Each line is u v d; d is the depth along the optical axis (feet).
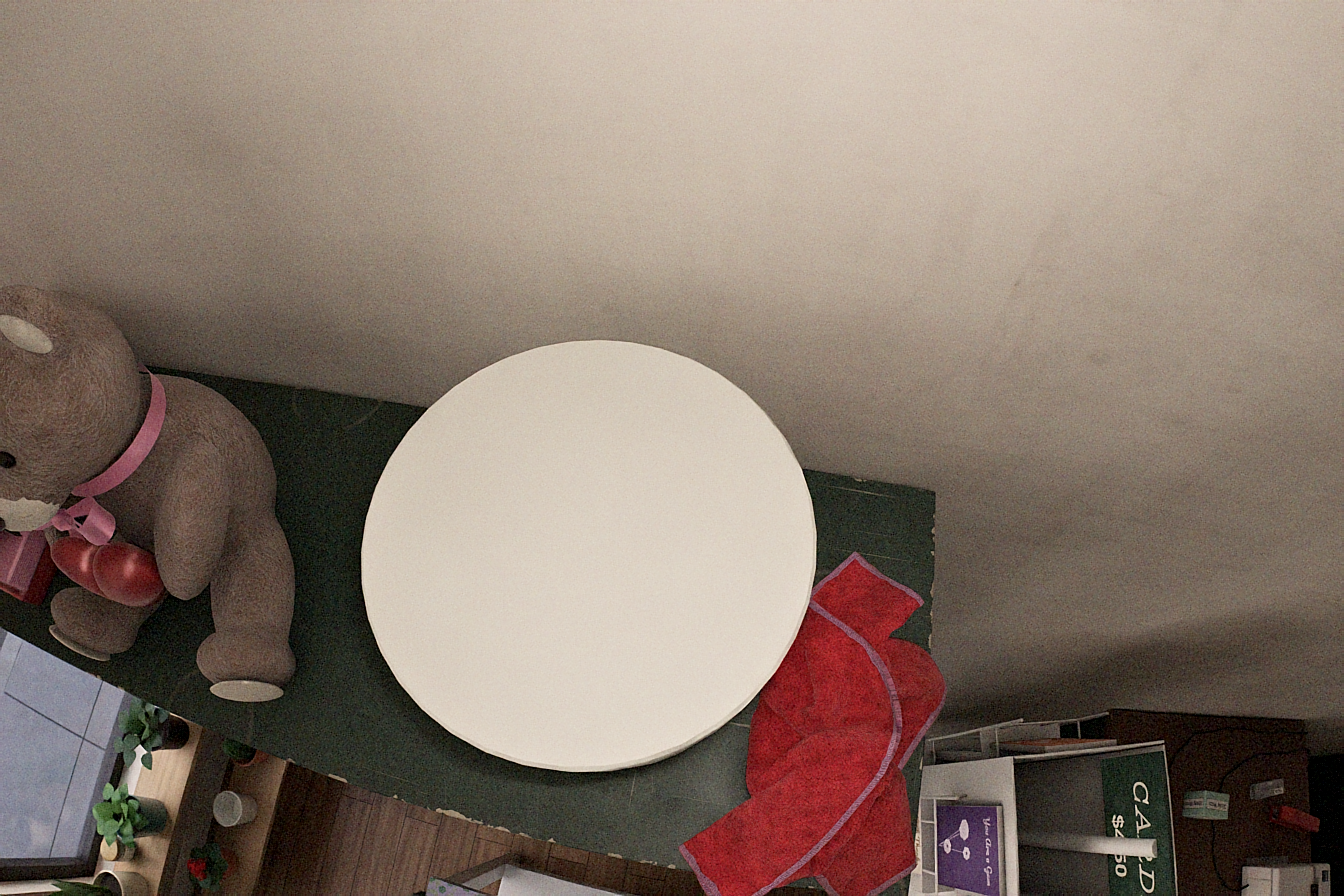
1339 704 3.387
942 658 3.403
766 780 1.279
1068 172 0.812
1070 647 2.876
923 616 1.555
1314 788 5.897
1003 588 2.310
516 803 1.349
